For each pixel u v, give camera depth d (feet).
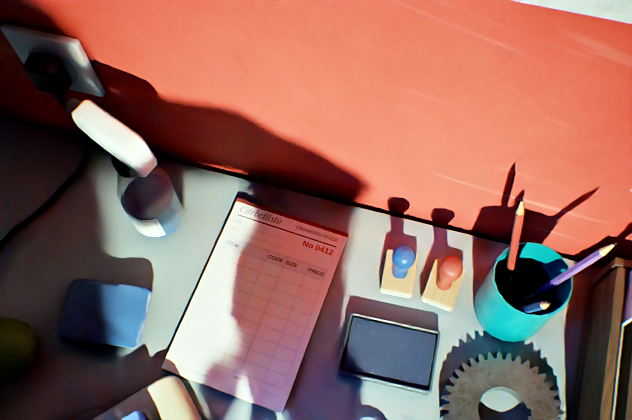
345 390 2.251
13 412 2.256
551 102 1.719
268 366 2.269
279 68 1.920
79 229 2.517
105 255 2.472
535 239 2.404
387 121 2.004
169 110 2.320
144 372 2.295
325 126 2.126
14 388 2.287
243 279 2.395
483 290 2.204
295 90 1.995
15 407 2.262
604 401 1.971
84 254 2.476
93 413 2.246
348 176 2.379
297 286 2.379
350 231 2.480
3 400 2.272
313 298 2.359
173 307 2.384
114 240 2.494
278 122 2.186
